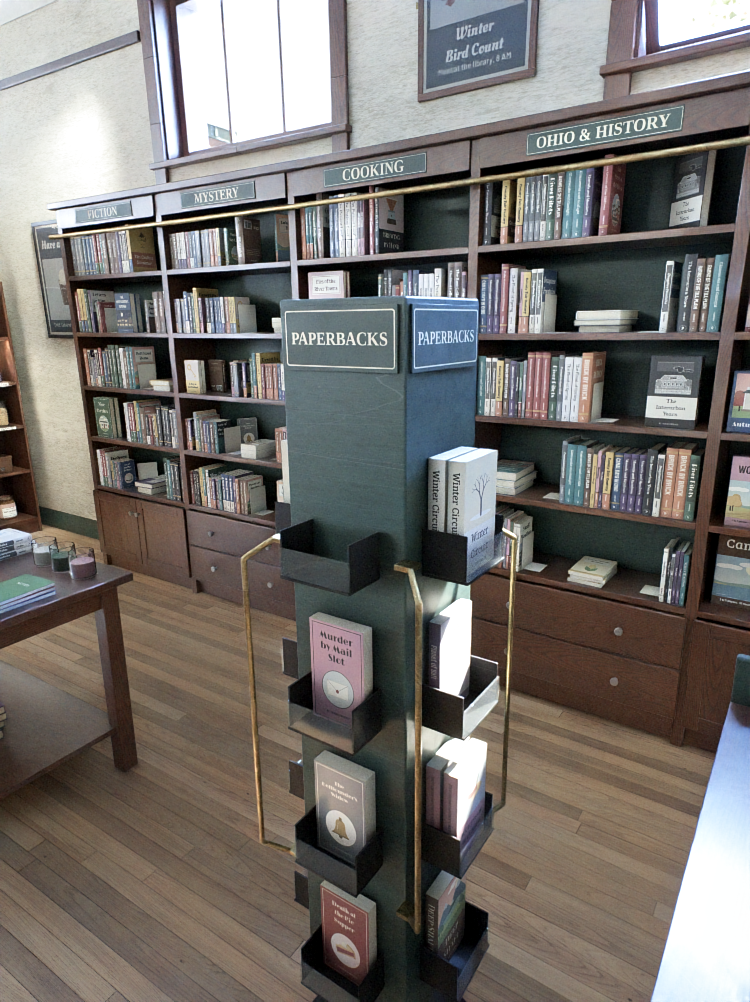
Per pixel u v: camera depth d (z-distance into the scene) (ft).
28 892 6.235
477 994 5.242
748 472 7.168
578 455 8.096
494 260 8.588
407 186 9.516
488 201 8.029
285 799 7.345
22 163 14.470
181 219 10.544
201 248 10.905
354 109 9.760
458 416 3.350
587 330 7.734
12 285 15.786
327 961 3.997
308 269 9.974
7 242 15.483
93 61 12.543
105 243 12.185
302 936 5.734
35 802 7.382
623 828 6.899
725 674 7.632
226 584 12.274
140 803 7.326
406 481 3.009
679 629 7.786
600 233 7.432
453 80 8.811
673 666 7.928
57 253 14.457
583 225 7.494
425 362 2.970
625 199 7.984
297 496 3.400
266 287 11.407
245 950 5.620
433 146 8.145
